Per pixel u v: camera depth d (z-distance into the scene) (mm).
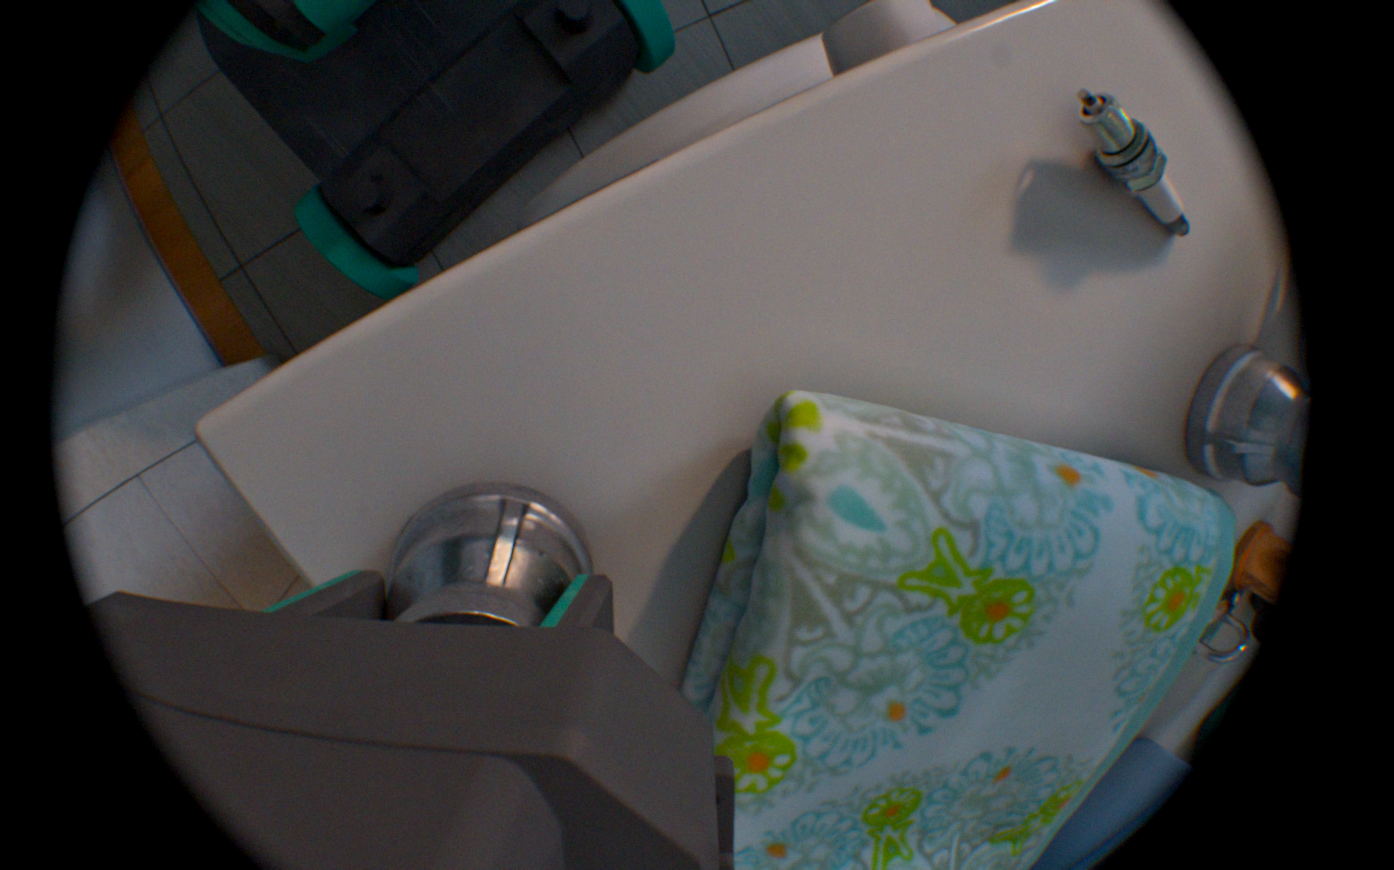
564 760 53
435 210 722
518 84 697
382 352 141
